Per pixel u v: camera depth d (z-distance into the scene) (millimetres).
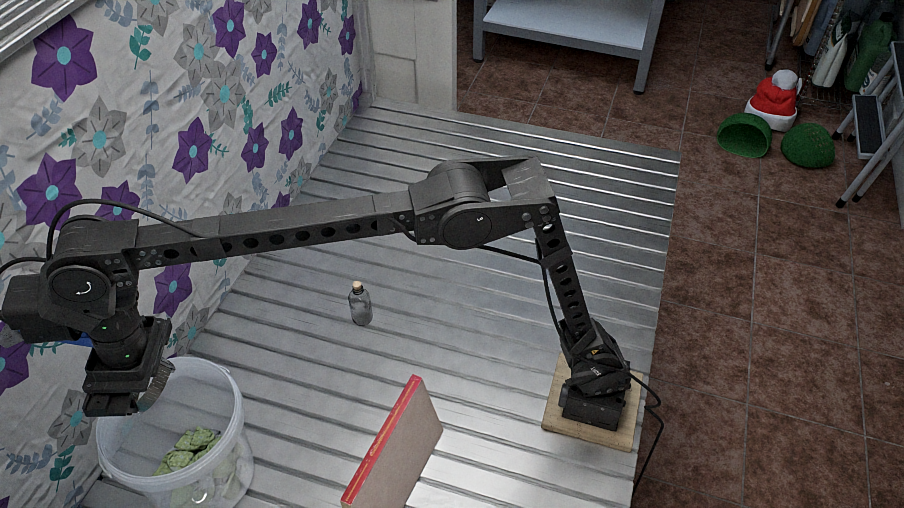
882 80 2815
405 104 1762
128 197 1005
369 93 1750
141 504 1050
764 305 2307
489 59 3370
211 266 1260
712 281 2381
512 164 782
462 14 3678
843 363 2146
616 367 1011
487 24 3181
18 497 927
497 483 1068
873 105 2664
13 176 807
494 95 3160
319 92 1526
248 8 1191
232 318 1294
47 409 943
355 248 1415
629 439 1099
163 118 1041
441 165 764
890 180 2734
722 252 2474
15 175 809
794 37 3004
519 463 1090
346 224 729
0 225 805
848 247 2486
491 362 1221
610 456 1097
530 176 764
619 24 3125
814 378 2110
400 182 1566
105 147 939
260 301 1321
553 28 3106
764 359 2159
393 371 1210
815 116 3028
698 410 2038
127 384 794
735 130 2953
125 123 965
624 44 3006
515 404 1163
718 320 2265
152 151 1033
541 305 1324
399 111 1746
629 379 1061
